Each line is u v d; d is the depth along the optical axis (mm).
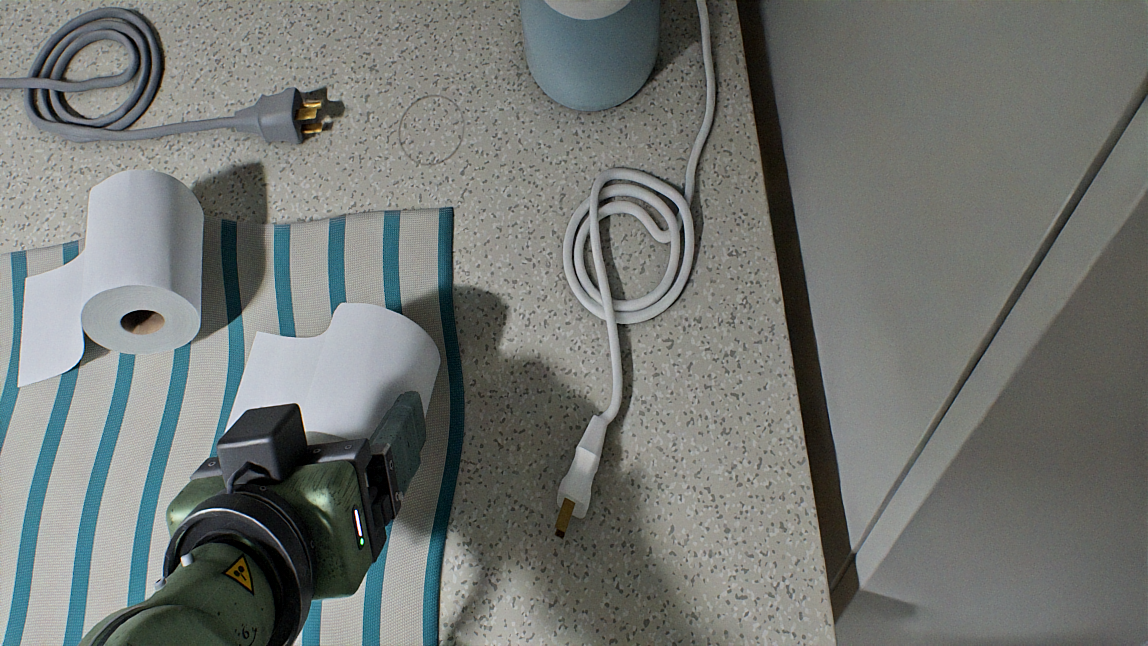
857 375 594
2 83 760
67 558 630
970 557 595
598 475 635
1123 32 287
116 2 795
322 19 779
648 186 709
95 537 635
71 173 737
